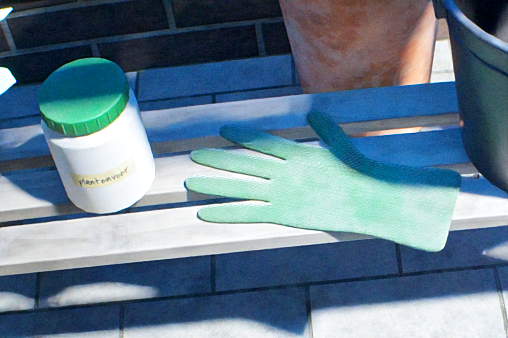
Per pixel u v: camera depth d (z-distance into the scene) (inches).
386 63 45.44
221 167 38.90
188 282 46.53
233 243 37.24
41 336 44.82
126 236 37.26
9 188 38.66
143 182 37.75
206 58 54.45
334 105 40.95
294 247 47.63
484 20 38.57
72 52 52.70
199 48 53.82
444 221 37.35
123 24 51.75
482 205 37.99
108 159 35.60
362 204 37.81
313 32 44.13
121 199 37.35
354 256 47.33
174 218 37.72
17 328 45.06
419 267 46.96
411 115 40.62
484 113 35.29
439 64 54.53
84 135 34.63
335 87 46.80
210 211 37.67
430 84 41.60
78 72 35.41
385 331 45.01
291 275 46.73
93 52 52.94
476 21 38.20
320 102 41.06
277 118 40.58
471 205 37.99
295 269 46.92
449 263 47.08
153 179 38.55
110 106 34.38
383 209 37.68
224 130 40.00
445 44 55.43
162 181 38.76
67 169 35.92
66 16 50.71
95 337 44.82
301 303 45.86
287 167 38.86
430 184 38.34
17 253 36.84
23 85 53.99
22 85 53.98
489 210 37.86
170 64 54.43
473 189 38.43
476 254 47.36
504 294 46.09
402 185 38.32
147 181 37.98
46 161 39.91
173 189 38.53
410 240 36.86
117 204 37.44
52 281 46.57
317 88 47.57
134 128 35.92
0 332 44.93
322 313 45.55
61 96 34.74
